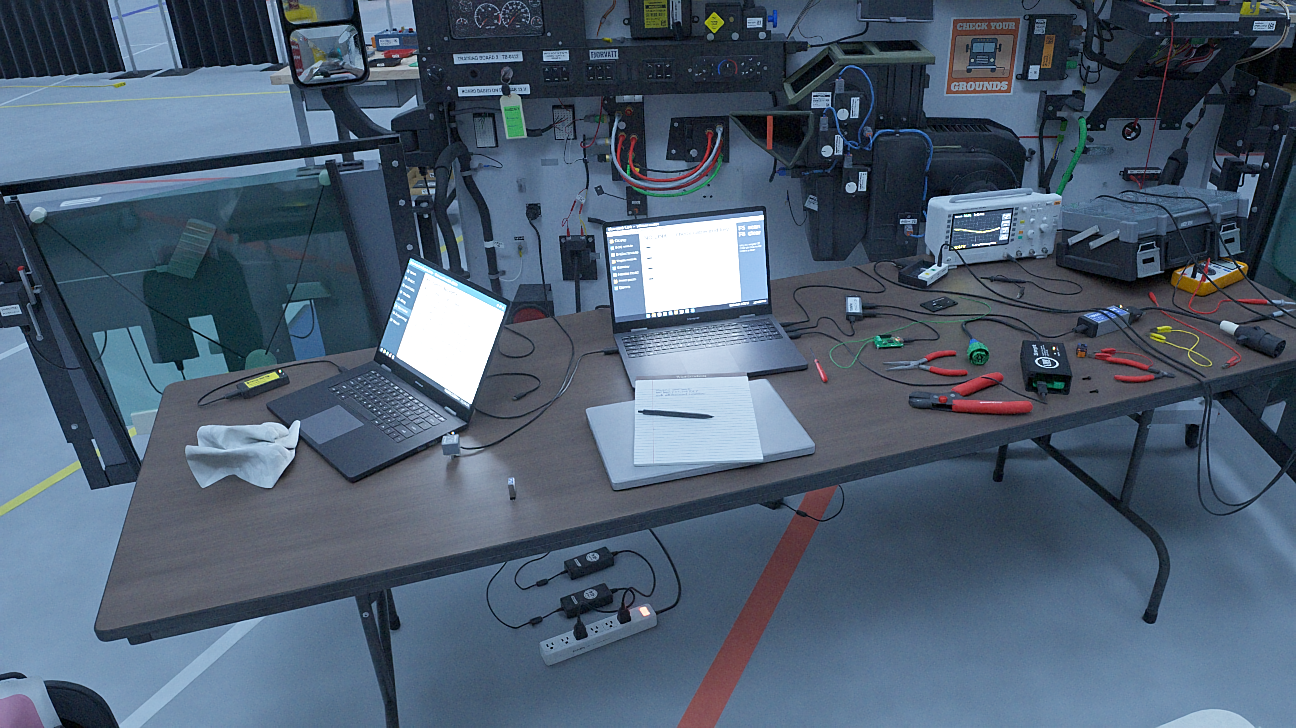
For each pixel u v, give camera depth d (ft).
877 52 7.811
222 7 28.863
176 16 28.945
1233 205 7.051
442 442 5.286
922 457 5.286
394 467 5.291
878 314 6.717
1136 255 6.715
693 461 5.084
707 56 8.082
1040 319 6.604
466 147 8.800
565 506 4.917
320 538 4.751
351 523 4.852
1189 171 8.787
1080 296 6.911
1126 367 5.960
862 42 8.220
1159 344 6.213
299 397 5.944
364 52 8.344
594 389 5.980
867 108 7.876
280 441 5.335
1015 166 8.465
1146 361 6.018
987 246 7.394
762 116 8.036
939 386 5.845
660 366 6.122
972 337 6.249
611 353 6.400
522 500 4.976
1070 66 8.282
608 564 8.060
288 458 5.249
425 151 8.467
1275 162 7.865
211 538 4.778
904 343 6.364
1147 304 6.753
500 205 9.242
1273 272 7.949
